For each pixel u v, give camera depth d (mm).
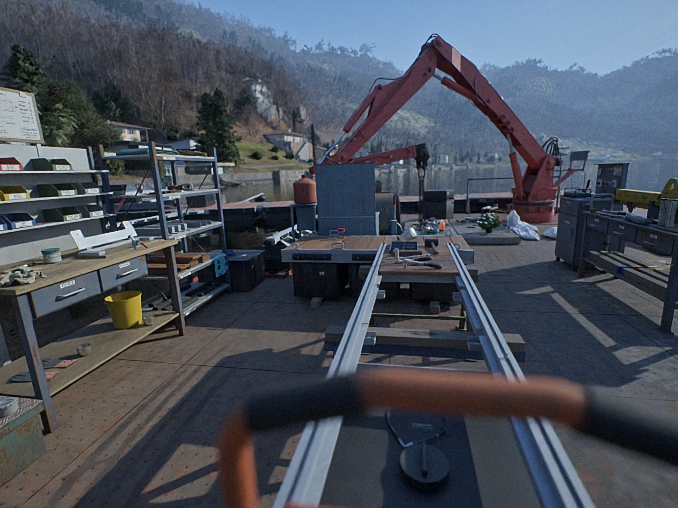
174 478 1673
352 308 3645
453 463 1054
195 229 3541
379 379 261
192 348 2931
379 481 1003
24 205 2476
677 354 2555
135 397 2304
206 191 3727
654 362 2467
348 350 1278
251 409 281
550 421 237
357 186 4359
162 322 2927
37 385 1940
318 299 3739
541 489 732
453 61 6836
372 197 4354
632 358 2527
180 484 1639
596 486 1545
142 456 1813
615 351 2628
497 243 6297
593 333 2915
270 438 1901
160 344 3023
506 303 3615
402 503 934
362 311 1625
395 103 6660
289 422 273
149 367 2662
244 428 286
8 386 2090
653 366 2420
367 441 1152
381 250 2884
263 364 2641
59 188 2698
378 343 1678
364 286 1973
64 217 2580
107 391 2381
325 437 900
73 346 2564
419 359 2625
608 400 234
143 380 2494
